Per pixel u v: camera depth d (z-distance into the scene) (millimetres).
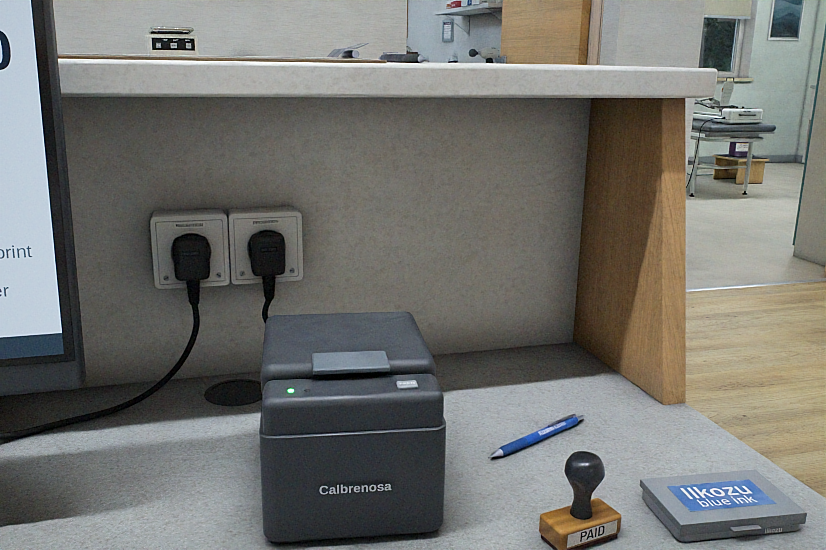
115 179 841
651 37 3301
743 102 8758
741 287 4009
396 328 707
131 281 874
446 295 988
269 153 880
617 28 3255
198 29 2796
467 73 735
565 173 990
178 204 867
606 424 817
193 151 857
